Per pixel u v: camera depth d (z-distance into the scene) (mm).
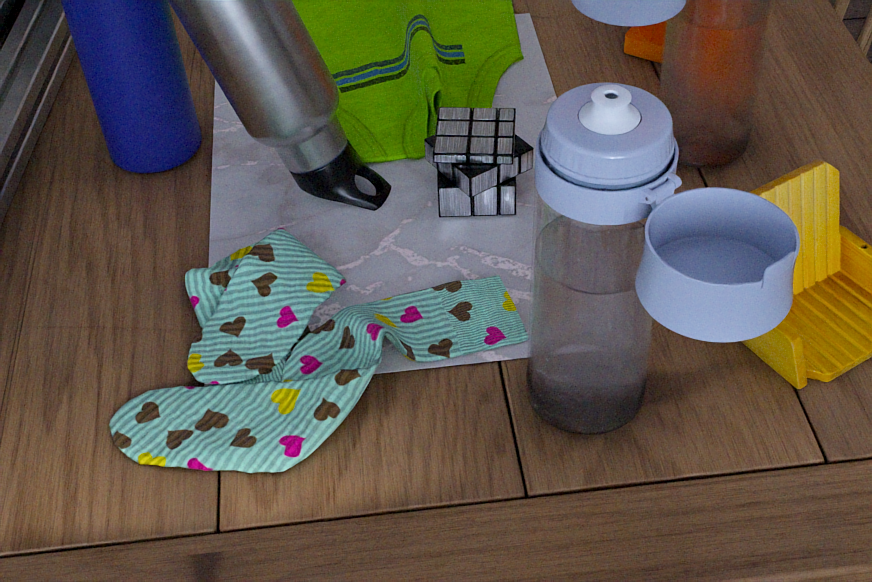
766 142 932
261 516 695
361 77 1004
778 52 1021
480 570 664
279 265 811
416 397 756
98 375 778
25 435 744
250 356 773
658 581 655
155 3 845
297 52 812
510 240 857
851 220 863
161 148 911
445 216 876
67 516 699
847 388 750
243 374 758
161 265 852
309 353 773
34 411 757
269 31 794
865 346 764
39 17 1033
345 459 723
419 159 928
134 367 782
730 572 658
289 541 681
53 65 1010
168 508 700
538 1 1092
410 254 850
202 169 930
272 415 737
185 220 887
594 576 659
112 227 884
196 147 938
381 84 995
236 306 799
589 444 724
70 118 984
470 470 714
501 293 812
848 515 682
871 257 785
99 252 864
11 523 696
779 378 757
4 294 836
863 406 739
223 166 929
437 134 855
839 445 718
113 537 687
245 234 871
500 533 681
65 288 838
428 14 1033
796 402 743
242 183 913
